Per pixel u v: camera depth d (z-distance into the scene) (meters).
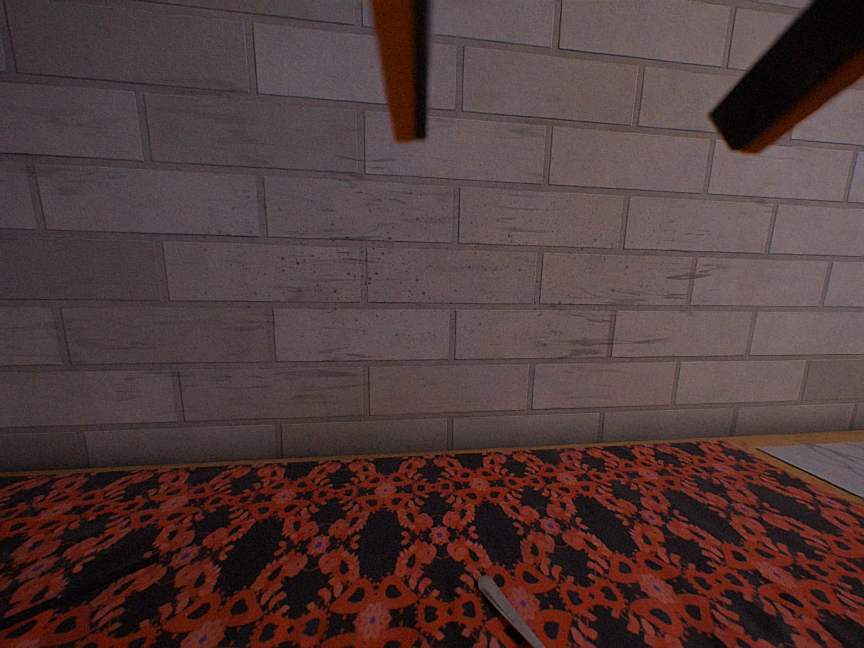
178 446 0.330
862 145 0.367
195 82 0.278
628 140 0.333
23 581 0.190
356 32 0.286
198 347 0.316
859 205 0.380
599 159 0.333
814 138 0.358
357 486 0.284
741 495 0.281
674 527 0.242
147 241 0.295
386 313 0.333
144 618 0.171
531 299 0.350
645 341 0.376
